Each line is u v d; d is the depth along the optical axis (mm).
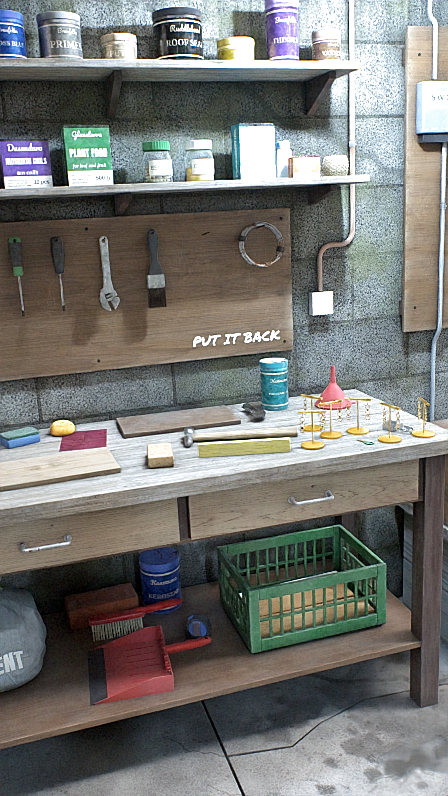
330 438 1916
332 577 2027
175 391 2249
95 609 2194
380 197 2305
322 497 1820
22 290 2027
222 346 2240
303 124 2177
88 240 2049
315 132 2194
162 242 2112
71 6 1919
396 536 2625
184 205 2127
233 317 2229
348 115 2212
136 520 1684
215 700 2170
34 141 1872
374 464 1817
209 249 2158
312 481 1801
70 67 1781
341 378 2411
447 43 2216
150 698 1856
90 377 2160
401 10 2187
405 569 2587
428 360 2495
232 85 2089
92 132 1895
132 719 2106
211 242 2155
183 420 2111
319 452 1817
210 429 2058
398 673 2251
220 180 1954
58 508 1599
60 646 2103
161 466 1762
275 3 1949
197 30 1885
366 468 1839
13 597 1996
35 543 1625
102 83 1985
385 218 2326
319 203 2249
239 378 2303
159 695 1866
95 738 2037
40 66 1758
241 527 1771
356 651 2007
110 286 2053
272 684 2230
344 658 1979
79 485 1676
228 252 2178
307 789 1820
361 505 1860
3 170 1854
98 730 2068
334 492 1827
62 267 1993
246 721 2074
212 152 2116
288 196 2214
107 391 2185
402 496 1892
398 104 2252
